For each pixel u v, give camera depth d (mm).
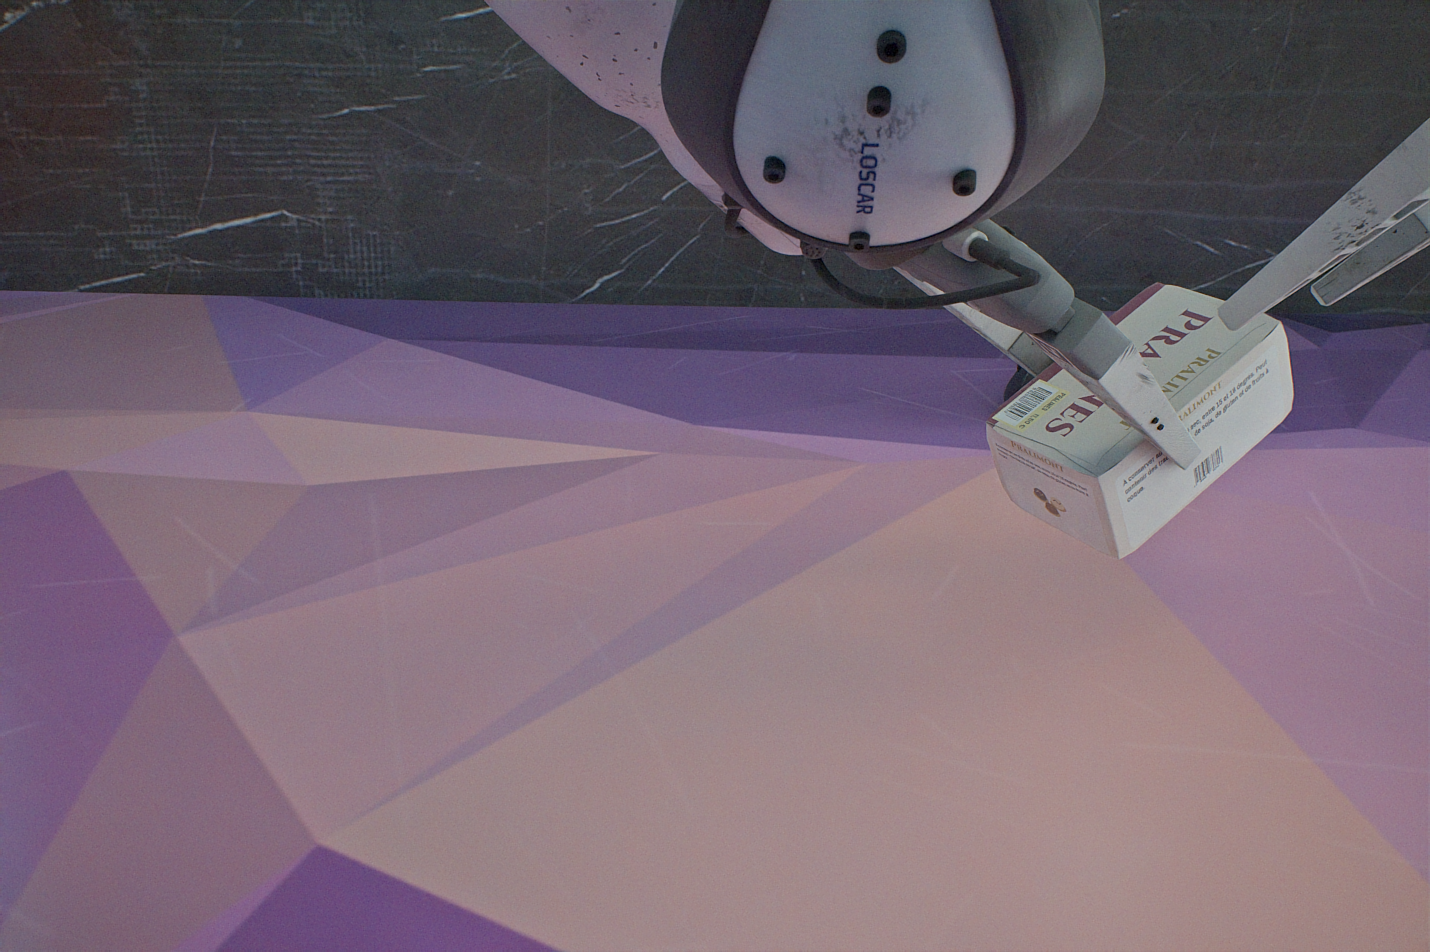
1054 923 460
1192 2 1073
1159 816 518
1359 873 492
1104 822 512
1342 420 947
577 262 1127
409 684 579
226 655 596
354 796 507
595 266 1130
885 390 967
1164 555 732
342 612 635
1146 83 1100
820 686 591
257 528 714
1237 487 826
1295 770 550
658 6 345
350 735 543
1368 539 763
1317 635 656
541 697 574
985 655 623
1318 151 1139
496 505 754
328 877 465
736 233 440
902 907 463
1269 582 707
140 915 445
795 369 1004
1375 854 503
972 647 630
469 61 1045
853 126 255
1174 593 691
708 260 1136
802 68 249
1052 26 243
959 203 272
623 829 495
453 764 527
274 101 1047
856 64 245
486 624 629
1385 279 1199
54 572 660
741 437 868
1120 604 677
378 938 439
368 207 1091
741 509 763
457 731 548
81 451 800
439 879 466
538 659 602
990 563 713
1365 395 1000
